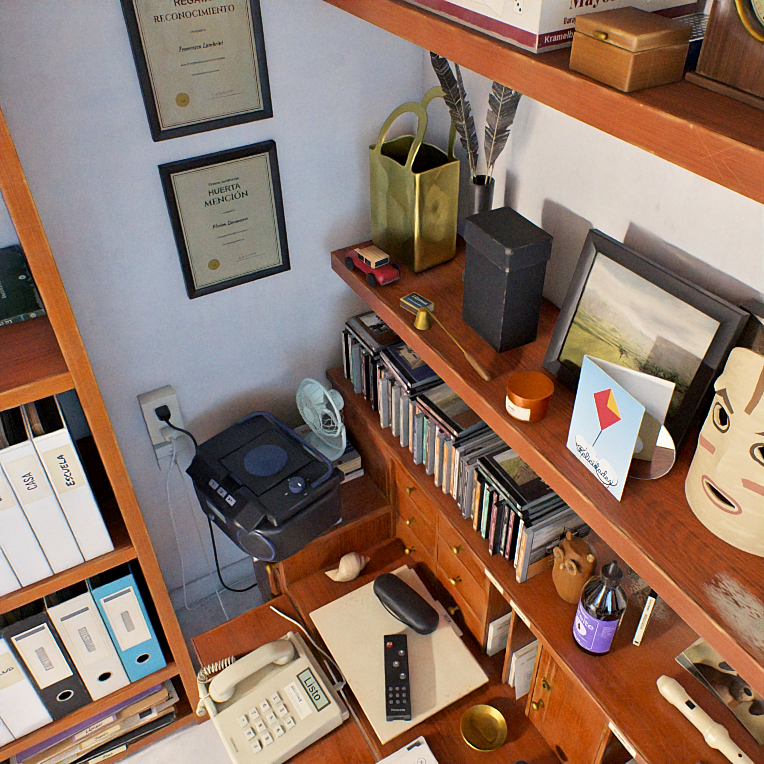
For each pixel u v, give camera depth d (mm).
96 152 1260
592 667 1120
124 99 1236
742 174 628
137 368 1532
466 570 1393
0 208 1234
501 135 1226
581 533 1246
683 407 999
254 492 1453
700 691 1090
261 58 1292
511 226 1168
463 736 1327
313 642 1487
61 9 1124
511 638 1318
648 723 1055
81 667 1458
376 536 1656
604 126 745
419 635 1455
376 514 1597
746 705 1071
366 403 1591
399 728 1317
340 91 1418
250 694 1373
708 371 959
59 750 1543
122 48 1193
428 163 1434
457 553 1364
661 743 1034
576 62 767
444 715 1373
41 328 1166
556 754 1312
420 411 1387
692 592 879
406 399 1412
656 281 1004
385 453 1541
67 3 1124
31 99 1170
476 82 1340
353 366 1573
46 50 1144
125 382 1537
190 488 1791
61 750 1550
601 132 1114
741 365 830
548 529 1180
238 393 1702
